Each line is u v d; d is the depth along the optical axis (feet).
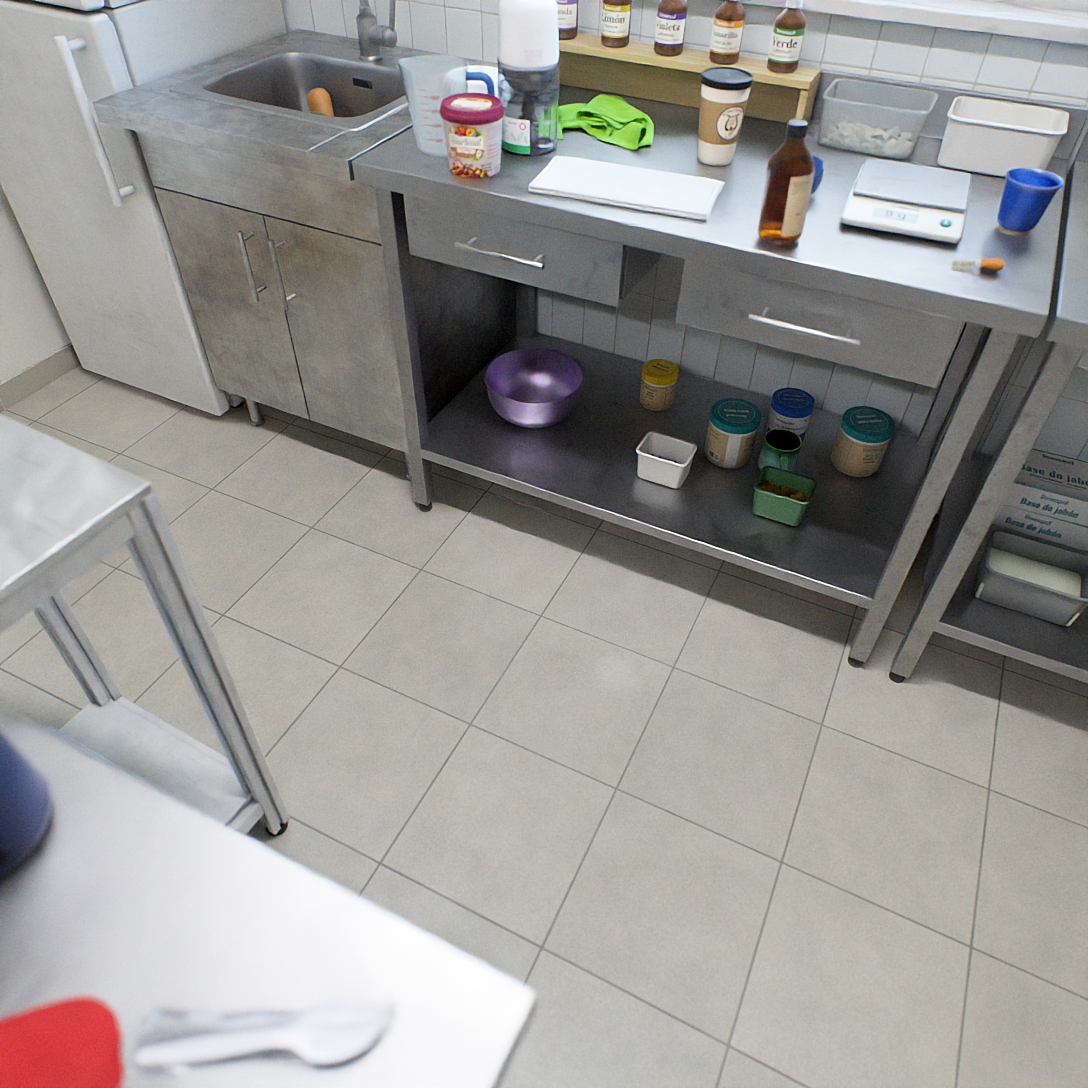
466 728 5.684
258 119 5.611
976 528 4.938
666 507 6.253
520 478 6.460
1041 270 4.261
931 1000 4.534
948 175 4.806
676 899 4.887
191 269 6.802
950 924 4.822
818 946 4.718
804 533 6.080
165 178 6.287
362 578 6.654
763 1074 4.270
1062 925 4.834
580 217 4.687
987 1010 4.507
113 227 6.859
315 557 6.810
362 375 6.698
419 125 5.303
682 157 5.283
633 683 5.977
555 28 4.820
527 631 6.299
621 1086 4.219
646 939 4.724
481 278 7.192
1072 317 3.925
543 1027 4.399
